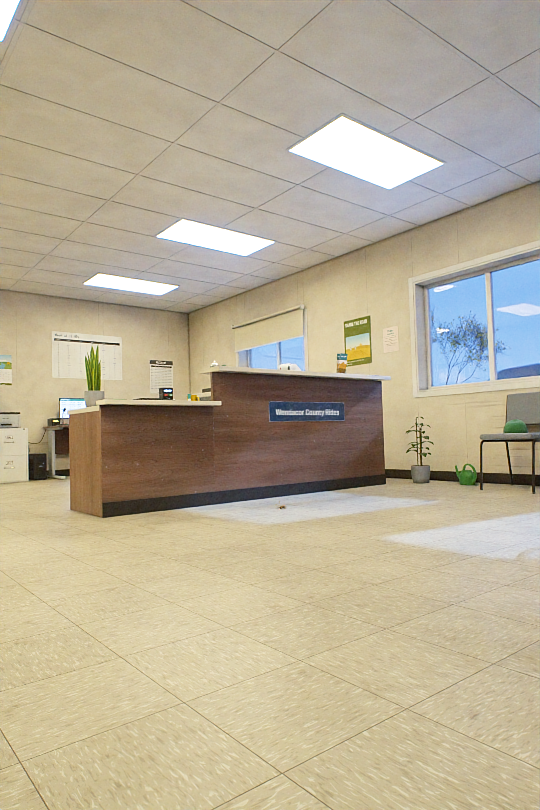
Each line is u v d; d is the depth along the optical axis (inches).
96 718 41.31
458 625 58.60
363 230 237.21
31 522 142.88
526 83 139.11
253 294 325.88
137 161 172.40
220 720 40.48
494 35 121.77
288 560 91.14
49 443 315.53
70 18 113.20
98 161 171.67
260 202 205.51
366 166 179.19
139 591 75.31
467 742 36.68
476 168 183.76
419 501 161.71
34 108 143.40
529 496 165.68
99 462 149.03
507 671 47.19
